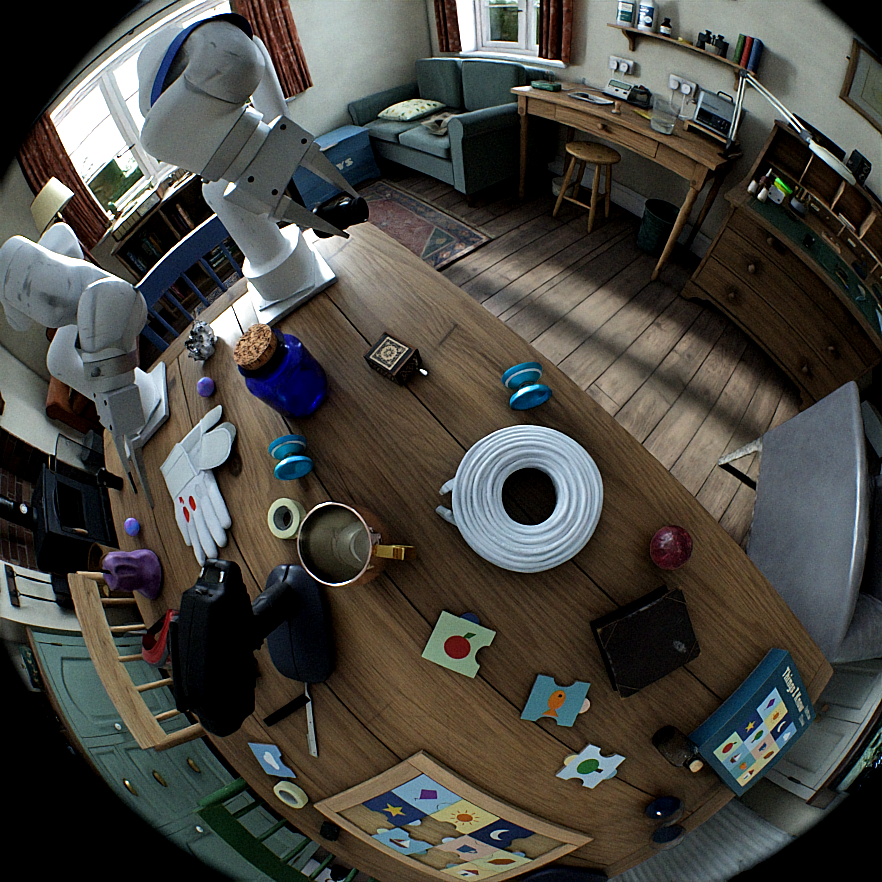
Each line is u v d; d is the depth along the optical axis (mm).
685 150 833
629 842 133
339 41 1131
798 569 471
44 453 641
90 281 166
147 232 1136
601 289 1484
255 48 94
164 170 1109
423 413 442
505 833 175
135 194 1032
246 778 189
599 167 1315
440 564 364
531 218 1729
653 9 507
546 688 290
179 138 112
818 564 412
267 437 437
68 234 135
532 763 246
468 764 249
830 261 592
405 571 361
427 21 1297
